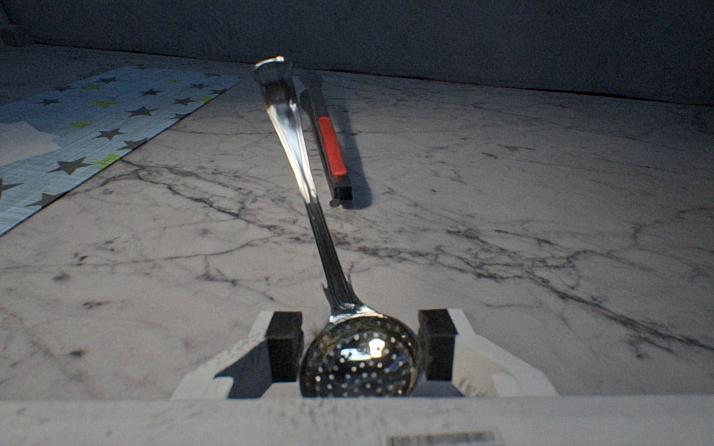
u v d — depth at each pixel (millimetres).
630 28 563
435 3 582
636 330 204
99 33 703
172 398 79
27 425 64
